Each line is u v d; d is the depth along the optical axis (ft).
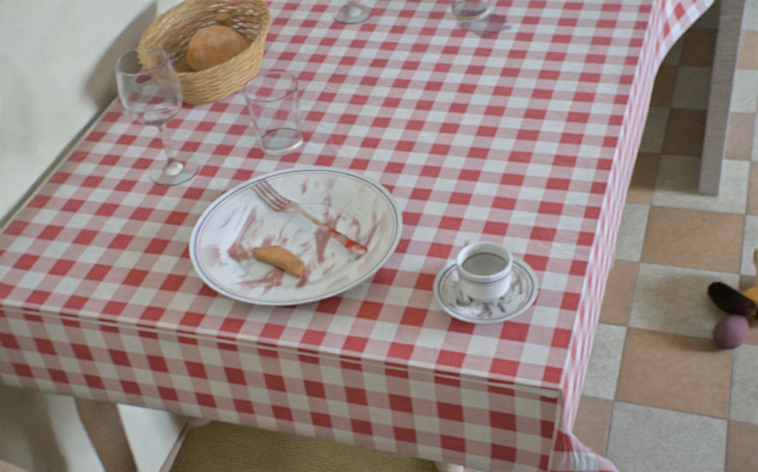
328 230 4.284
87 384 4.430
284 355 3.930
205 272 4.149
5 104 4.630
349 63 5.357
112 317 4.114
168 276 4.263
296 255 4.251
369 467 4.715
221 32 5.353
